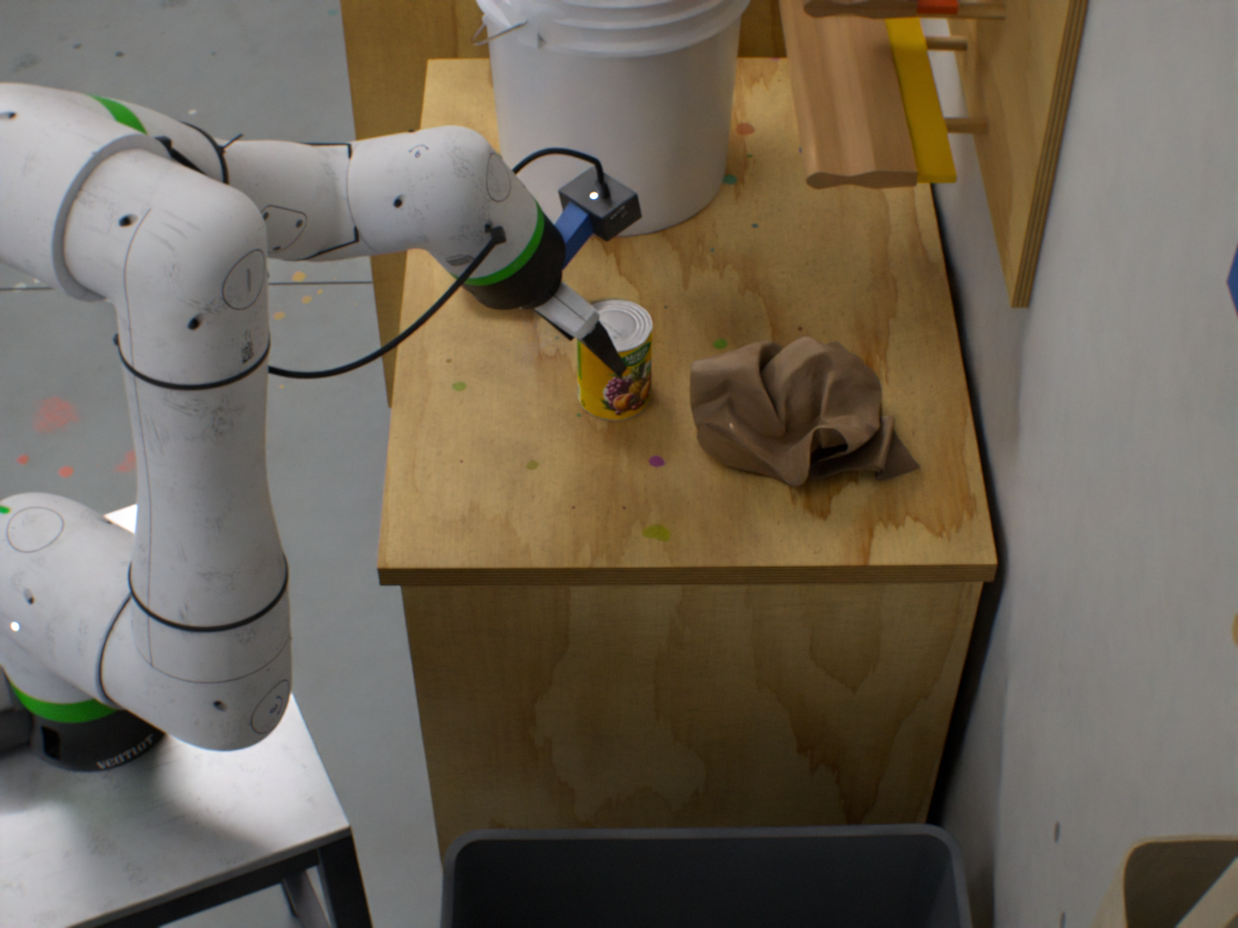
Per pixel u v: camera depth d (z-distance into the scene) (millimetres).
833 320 2103
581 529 1907
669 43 1975
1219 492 1227
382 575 1883
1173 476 1332
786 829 1935
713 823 2239
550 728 2085
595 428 1996
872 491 1941
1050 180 1682
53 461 3086
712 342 2079
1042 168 1672
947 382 2043
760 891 2007
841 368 1921
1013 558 1883
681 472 1957
